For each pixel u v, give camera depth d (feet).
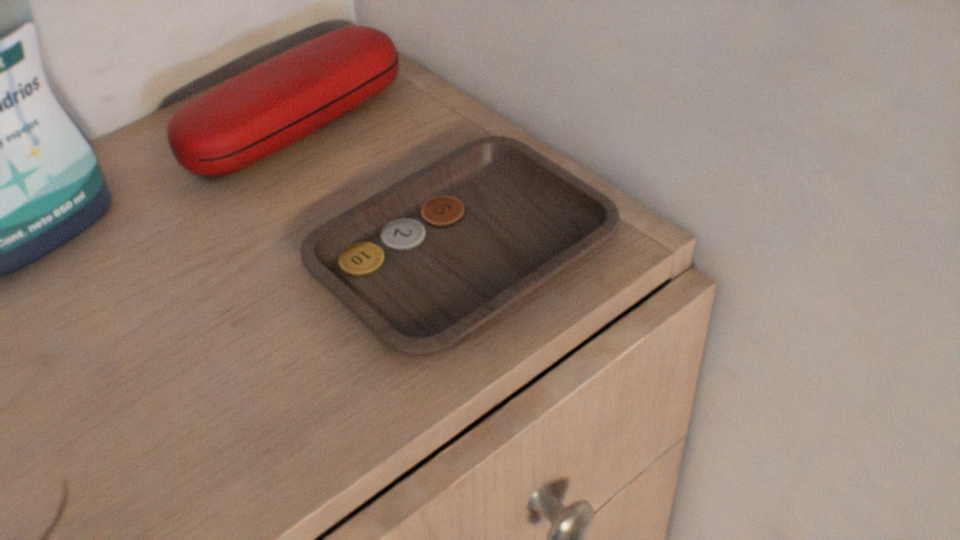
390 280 1.604
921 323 1.397
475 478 1.442
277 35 2.124
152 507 1.321
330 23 2.206
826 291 1.512
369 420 1.414
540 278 1.531
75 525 1.305
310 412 1.429
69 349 1.537
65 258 1.692
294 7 2.116
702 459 2.041
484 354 1.497
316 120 1.859
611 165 1.776
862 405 1.579
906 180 1.294
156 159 1.889
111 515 1.315
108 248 1.706
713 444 1.979
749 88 1.426
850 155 1.345
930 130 1.228
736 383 1.814
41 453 1.393
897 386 1.496
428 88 2.032
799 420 1.724
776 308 1.622
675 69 1.525
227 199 1.792
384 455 1.369
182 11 1.937
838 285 1.486
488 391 1.457
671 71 1.534
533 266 1.615
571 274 1.617
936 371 1.420
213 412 1.435
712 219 1.635
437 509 1.411
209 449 1.387
